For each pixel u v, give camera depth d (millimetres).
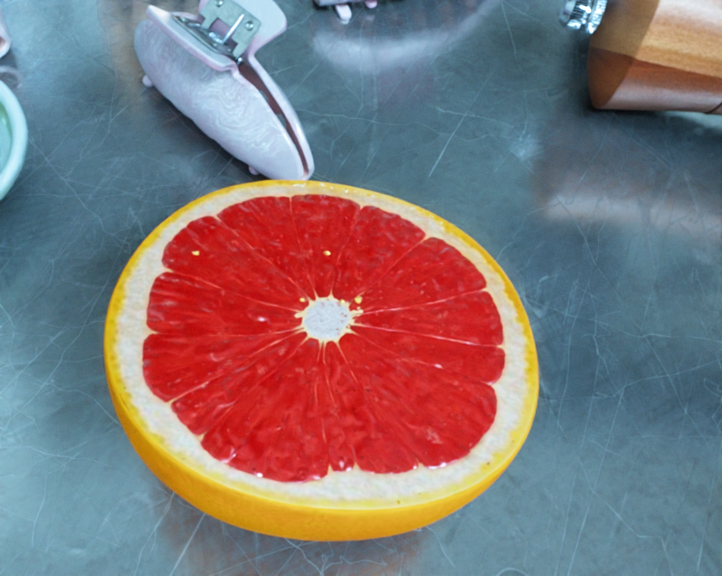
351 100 294
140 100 290
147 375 160
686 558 206
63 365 229
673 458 221
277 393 160
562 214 268
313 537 158
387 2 326
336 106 292
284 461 150
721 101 263
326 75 301
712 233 265
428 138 285
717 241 264
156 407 155
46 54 301
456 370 171
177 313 171
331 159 277
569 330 242
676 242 263
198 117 259
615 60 260
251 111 247
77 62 299
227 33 250
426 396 165
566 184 275
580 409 228
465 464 155
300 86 297
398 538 206
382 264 190
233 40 249
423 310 182
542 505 212
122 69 298
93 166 271
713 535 209
